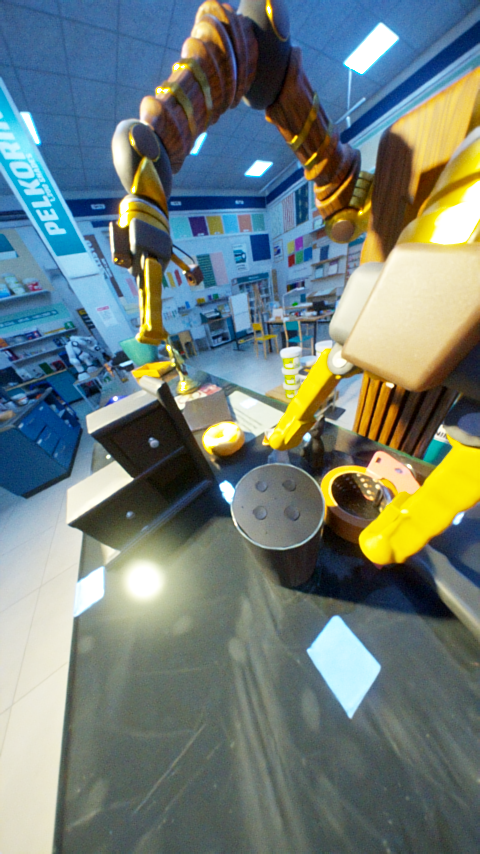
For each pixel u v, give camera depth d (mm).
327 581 225
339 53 2488
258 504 165
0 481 1850
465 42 2416
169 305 5685
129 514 285
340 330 87
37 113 2303
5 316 4008
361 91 3147
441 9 2181
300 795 125
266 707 160
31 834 548
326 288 5958
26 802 598
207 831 121
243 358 4784
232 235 5914
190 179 4452
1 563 1443
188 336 6005
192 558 281
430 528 82
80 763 153
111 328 3044
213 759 144
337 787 124
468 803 109
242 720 157
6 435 1740
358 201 395
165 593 251
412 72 2862
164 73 2272
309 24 2109
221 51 206
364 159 3850
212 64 205
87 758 155
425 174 294
